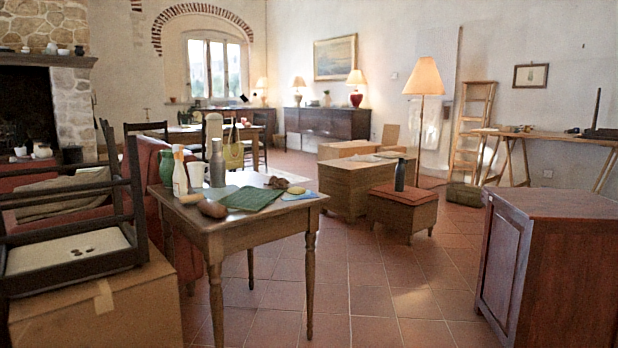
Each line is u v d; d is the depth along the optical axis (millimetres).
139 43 6256
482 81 4168
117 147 5835
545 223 1262
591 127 3254
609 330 1330
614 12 3221
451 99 4553
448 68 4531
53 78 4609
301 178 4786
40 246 1194
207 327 1665
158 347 1130
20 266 1048
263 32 7890
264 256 2432
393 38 5252
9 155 4365
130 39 6151
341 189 3082
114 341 1033
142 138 1974
